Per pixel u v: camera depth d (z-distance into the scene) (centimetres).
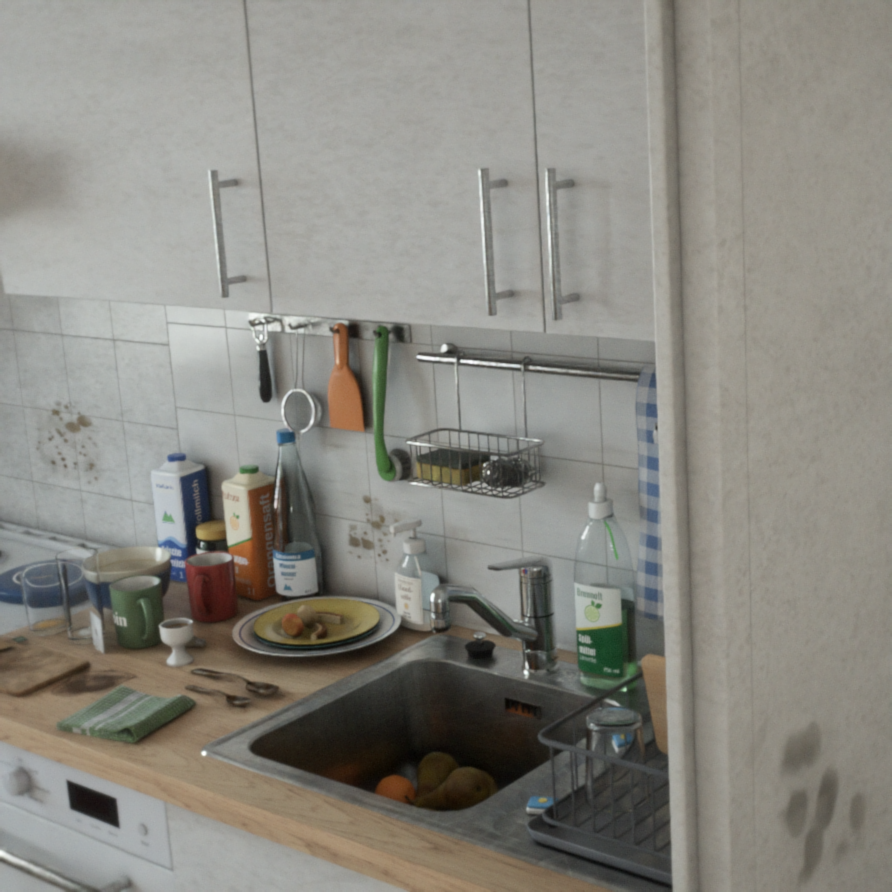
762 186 103.4
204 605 255.4
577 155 178.7
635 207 175.4
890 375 118.0
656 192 101.2
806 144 106.4
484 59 183.9
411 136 193.3
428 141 191.8
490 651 235.9
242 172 213.1
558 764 199.5
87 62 228.1
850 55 108.9
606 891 169.4
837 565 115.9
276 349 263.5
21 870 226.3
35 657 246.1
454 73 187.1
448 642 243.0
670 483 105.4
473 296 192.7
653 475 212.6
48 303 300.0
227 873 204.4
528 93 181.1
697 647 108.5
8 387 314.2
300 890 195.7
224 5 208.4
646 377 211.6
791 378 108.6
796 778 115.5
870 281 114.3
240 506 264.9
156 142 222.6
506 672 229.9
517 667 231.5
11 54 238.7
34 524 318.9
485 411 237.9
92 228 235.6
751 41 100.6
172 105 218.9
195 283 223.9
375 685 231.2
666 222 101.3
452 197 191.4
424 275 196.9
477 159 187.7
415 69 190.6
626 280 178.3
